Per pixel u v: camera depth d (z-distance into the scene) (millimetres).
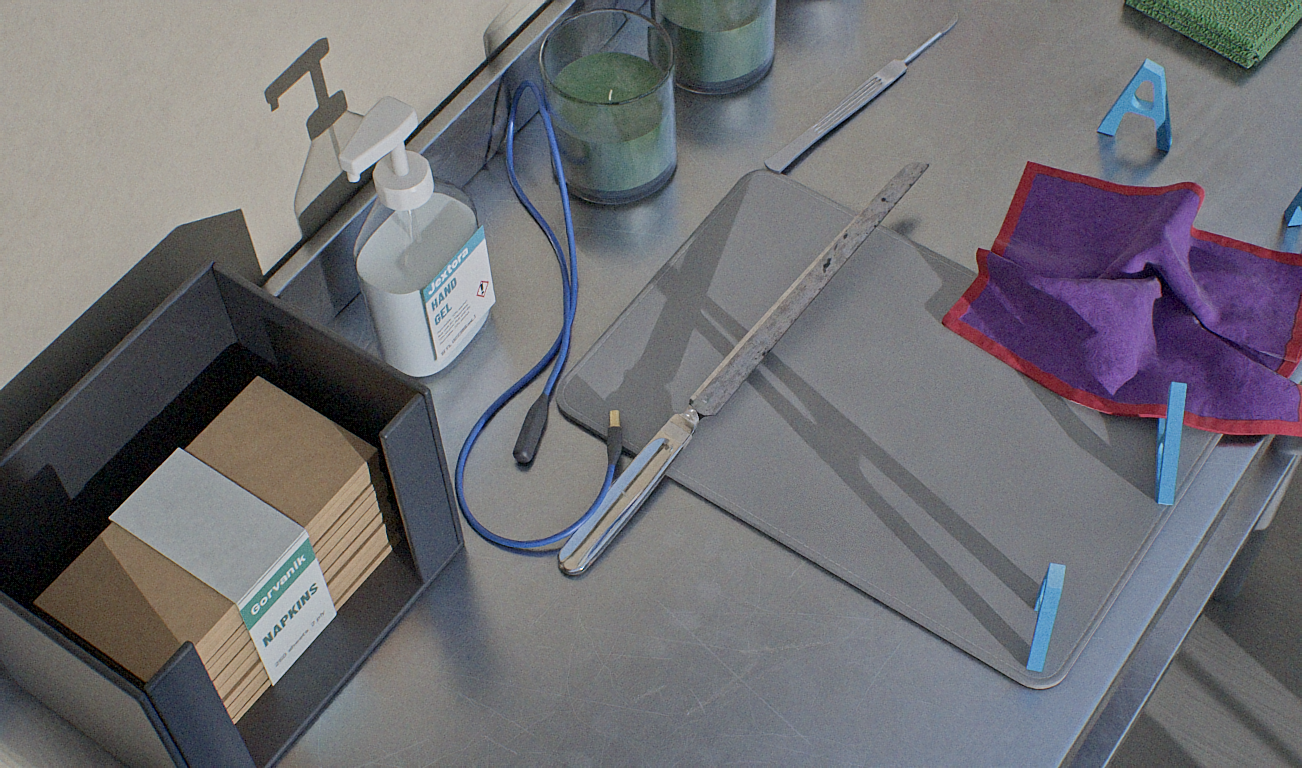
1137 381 1078
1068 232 1144
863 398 1080
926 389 1083
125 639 905
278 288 1065
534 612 1014
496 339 1116
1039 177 1172
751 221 1155
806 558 1028
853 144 1195
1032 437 1063
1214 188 1168
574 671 994
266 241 1058
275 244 1067
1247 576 1938
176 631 907
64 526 962
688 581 1022
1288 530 2017
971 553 1022
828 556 1023
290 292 1073
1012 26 1249
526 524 1044
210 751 902
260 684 980
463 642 1005
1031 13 1256
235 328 1001
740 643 1000
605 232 1159
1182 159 1181
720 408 1070
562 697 985
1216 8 1226
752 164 1187
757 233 1150
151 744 880
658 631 1006
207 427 972
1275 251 1133
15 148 856
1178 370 1083
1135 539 1025
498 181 1184
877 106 1212
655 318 1116
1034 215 1156
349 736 976
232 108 975
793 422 1072
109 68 883
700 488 1049
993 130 1198
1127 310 1081
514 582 1024
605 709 981
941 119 1205
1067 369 1080
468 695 987
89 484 963
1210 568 1670
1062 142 1192
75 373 970
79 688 888
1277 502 1807
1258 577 1986
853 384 1086
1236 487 1051
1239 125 1196
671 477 1057
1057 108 1208
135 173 935
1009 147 1190
